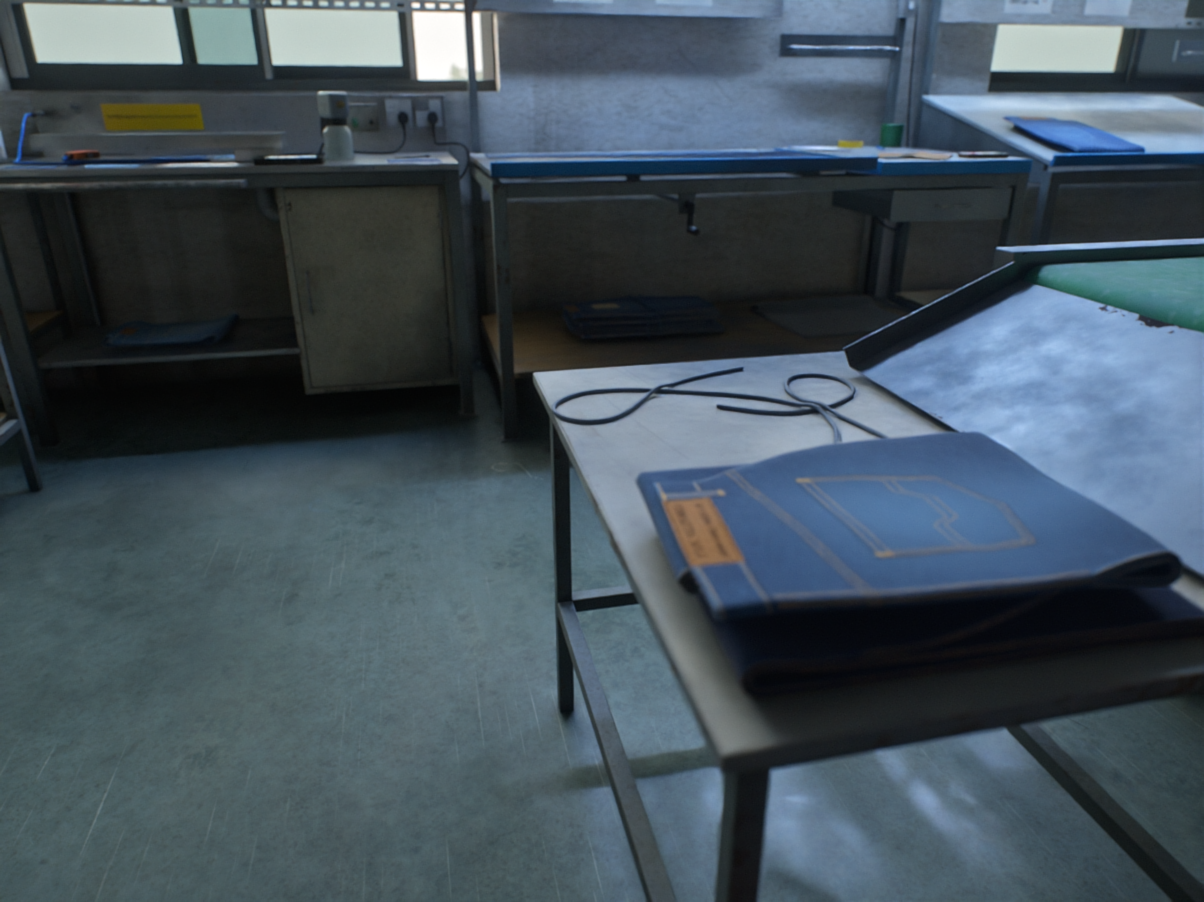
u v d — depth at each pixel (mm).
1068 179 2671
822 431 1012
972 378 1060
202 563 1887
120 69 2797
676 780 1286
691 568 613
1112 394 921
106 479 2303
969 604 614
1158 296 1031
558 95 3037
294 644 1606
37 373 2435
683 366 1258
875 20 3194
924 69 3258
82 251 2806
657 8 2955
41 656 1572
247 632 1642
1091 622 610
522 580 1820
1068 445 881
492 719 1412
